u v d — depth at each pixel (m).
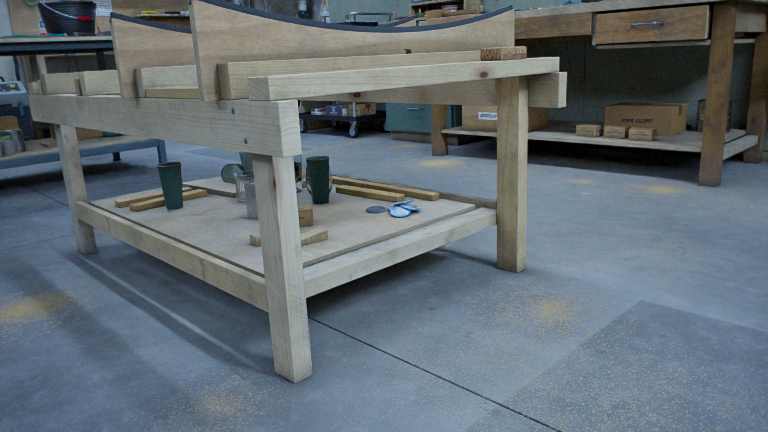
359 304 1.498
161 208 1.851
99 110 1.496
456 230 1.541
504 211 1.637
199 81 1.018
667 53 3.235
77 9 3.479
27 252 2.076
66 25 3.475
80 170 1.966
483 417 1.008
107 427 1.030
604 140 2.849
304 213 1.558
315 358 1.238
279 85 0.937
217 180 2.255
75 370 1.234
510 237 1.641
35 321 1.490
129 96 1.287
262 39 1.080
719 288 1.479
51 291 1.688
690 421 0.965
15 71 5.004
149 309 1.531
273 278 1.115
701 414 0.982
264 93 0.936
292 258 1.093
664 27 2.474
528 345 1.246
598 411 1.007
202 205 1.863
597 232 1.977
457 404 1.049
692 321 1.312
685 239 1.861
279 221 1.060
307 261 1.298
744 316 1.322
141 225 1.684
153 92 1.237
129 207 1.887
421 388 1.106
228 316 1.465
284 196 1.059
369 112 4.685
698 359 1.153
